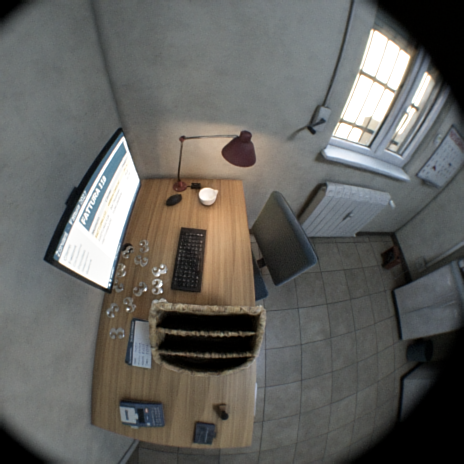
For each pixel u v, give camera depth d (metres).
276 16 0.333
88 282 0.415
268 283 1.444
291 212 0.729
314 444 0.522
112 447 0.386
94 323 0.604
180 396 0.480
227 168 1.056
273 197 0.796
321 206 1.109
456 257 0.538
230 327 0.582
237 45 0.469
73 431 0.251
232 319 0.645
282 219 0.752
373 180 0.950
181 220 0.936
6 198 0.254
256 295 0.959
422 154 0.599
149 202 1.011
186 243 0.840
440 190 0.769
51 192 0.410
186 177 1.138
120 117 0.766
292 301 1.337
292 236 0.696
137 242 0.866
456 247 0.546
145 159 1.015
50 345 0.341
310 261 0.604
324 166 0.946
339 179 1.014
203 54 0.515
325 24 0.297
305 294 1.360
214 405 0.456
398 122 0.556
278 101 0.662
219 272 0.777
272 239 0.853
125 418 0.376
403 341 0.860
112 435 0.442
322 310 1.259
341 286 1.361
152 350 0.458
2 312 0.214
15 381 0.171
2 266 0.240
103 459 0.275
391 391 0.580
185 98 0.694
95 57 0.439
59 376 0.328
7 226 0.261
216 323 0.643
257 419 0.788
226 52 0.501
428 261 0.941
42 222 0.381
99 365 0.529
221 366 0.519
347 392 0.766
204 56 0.522
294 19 0.324
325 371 0.942
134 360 0.551
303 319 1.237
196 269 0.776
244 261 0.803
